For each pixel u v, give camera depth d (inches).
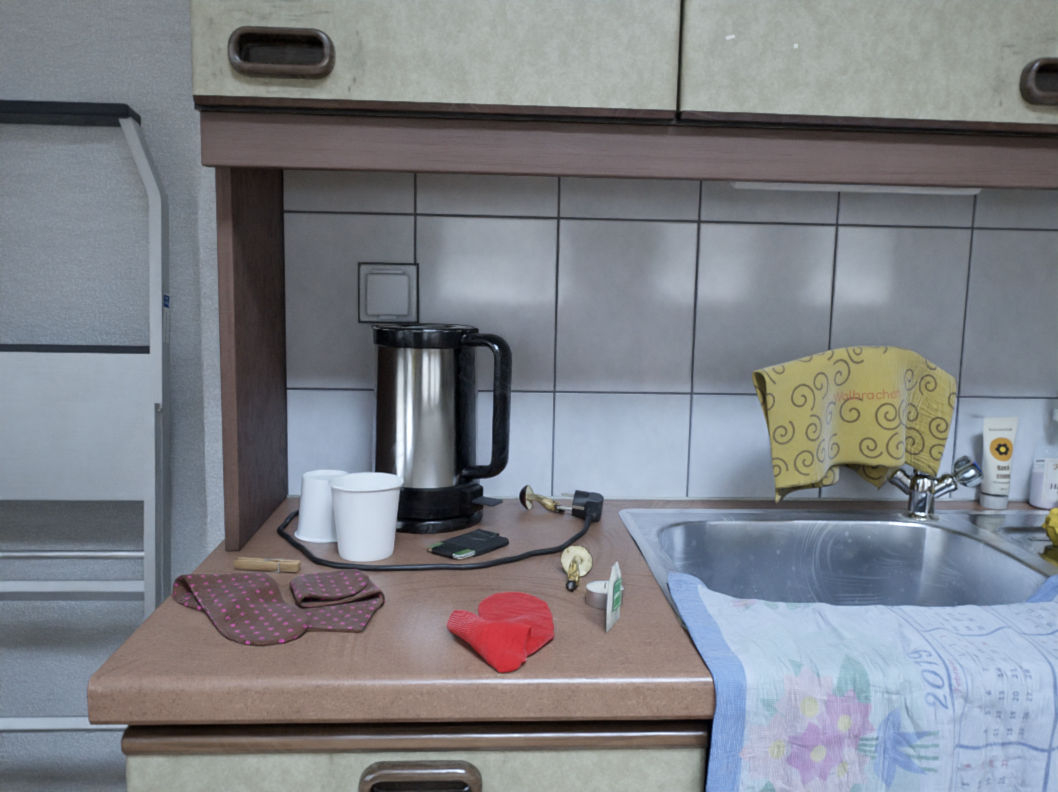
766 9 35.97
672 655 30.76
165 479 60.99
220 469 50.99
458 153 36.90
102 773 69.38
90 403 61.06
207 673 28.67
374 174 48.99
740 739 29.45
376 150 36.69
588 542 43.66
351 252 49.49
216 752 29.18
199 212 49.04
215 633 31.84
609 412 51.54
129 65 62.60
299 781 29.63
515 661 29.25
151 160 62.06
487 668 29.45
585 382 51.24
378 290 49.07
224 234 39.18
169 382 62.05
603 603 34.89
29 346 60.84
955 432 53.02
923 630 32.58
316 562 39.53
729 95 36.34
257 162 36.48
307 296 49.67
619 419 51.63
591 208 49.94
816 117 36.74
